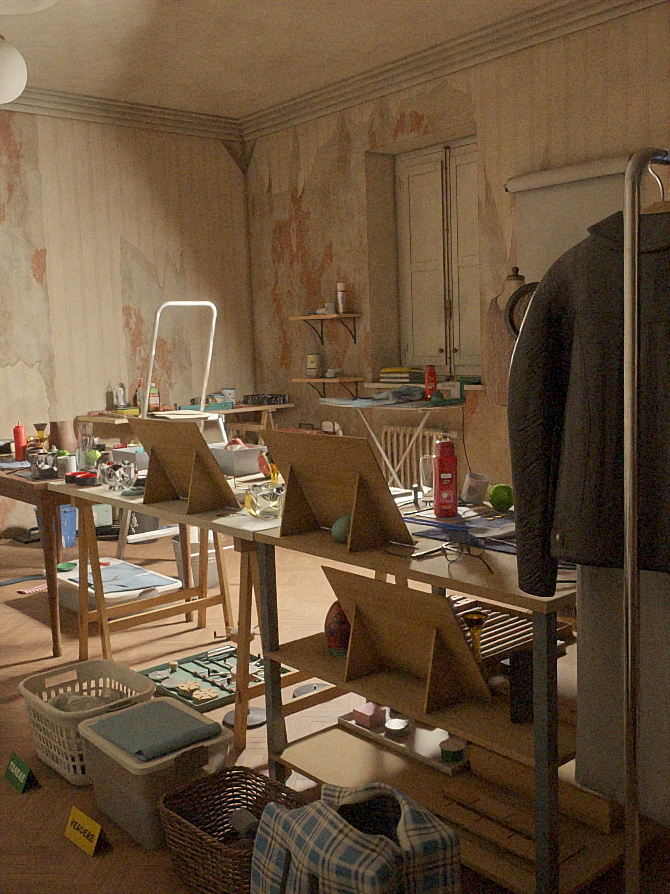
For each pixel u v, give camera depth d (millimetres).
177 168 6847
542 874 1852
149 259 6744
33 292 6191
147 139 6671
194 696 3199
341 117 6319
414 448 5915
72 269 6361
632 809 1453
